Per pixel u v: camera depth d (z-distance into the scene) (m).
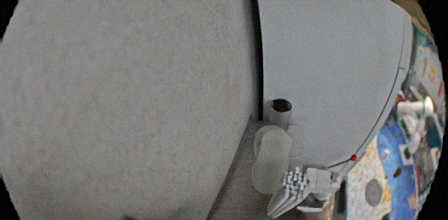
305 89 0.425
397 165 0.442
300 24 0.306
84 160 0.065
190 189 0.203
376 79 0.258
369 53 0.234
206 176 0.252
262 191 0.323
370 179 0.557
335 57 0.311
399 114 0.564
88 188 0.064
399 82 0.191
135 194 0.107
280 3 0.292
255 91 0.584
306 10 0.272
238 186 0.360
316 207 0.584
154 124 0.130
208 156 0.249
